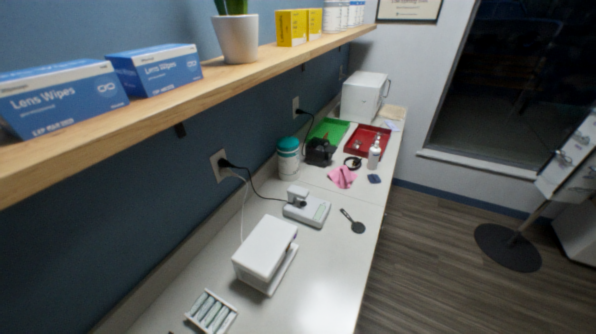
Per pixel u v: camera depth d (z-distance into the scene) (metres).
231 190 0.883
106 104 0.317
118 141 0.281
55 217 0.407
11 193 0.208
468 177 1.986
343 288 0.665
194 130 0.648
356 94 1.459
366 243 0.788
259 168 1.018
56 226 0.412
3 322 0.376
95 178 0.451
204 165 0.719
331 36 1.000
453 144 3.041
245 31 0.515
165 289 0.673
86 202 0.447
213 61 0.602
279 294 0.656
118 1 0.411
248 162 0.941
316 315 0.608
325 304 0.630
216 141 0.740
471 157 1.959
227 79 0.446
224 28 0.504
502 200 1.954
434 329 1.322
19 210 0.362
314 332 0.575
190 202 0.704
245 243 0.655
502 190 1.909
